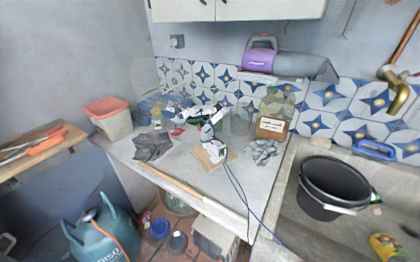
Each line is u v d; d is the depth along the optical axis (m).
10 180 0.660
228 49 0.838
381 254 0.538
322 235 0.626
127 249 0.968
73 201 0.954
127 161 0.737
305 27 0.633
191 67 1.007
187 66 1.018
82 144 0.909
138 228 1.301
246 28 0.747
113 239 0.840
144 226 1.312
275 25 0.682
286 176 0.636
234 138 0.841
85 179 0.977
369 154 0.668
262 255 0.470
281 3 0.434
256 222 0.500
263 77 0.679
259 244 0.455
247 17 0.492
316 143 0.761
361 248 0.608
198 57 0.958
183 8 0.587
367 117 0.654
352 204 0.552
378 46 0.554
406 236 0.634
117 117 0.806
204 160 0.709
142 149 0.797
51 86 0.730
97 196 1.077
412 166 0.650
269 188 0.595
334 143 0.769
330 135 0.760
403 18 0.499
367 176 0.705
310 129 0.796
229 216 0.510
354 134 0.707
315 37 0.631
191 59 0.991
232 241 0.939
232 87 0.918
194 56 0.969
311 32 0.631
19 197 0.744
